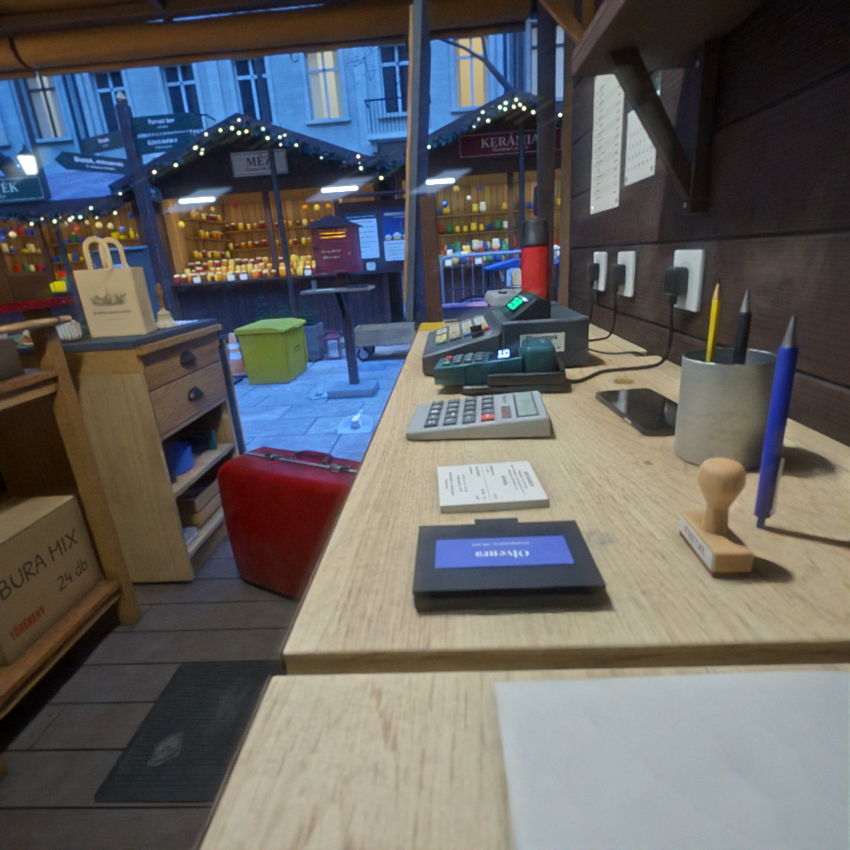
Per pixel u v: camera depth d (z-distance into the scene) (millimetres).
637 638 248
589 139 1214
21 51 2005
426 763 194
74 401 1440
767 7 536
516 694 205
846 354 451
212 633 1589
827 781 164
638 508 370
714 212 662
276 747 205
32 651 1308
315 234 3893
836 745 176
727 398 403
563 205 1867
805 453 443
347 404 4064
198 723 1264
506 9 1907
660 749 178
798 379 516
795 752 174
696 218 711
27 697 1392
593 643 247
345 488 1440
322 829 174
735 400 401
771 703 193
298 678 238
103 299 1674
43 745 1244
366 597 292
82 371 1598
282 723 215
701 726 186
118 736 1254
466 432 526
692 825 155
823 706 190
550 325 790
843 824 152
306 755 201
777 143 530
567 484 415
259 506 1618
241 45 2000
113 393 1617
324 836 172
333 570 320
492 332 819
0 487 2179
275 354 4848
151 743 1219
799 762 171
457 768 191
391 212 5754
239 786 190
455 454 494
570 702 199
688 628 253
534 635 255
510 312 840
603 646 246
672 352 811
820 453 441
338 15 1921
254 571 1750
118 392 1615
